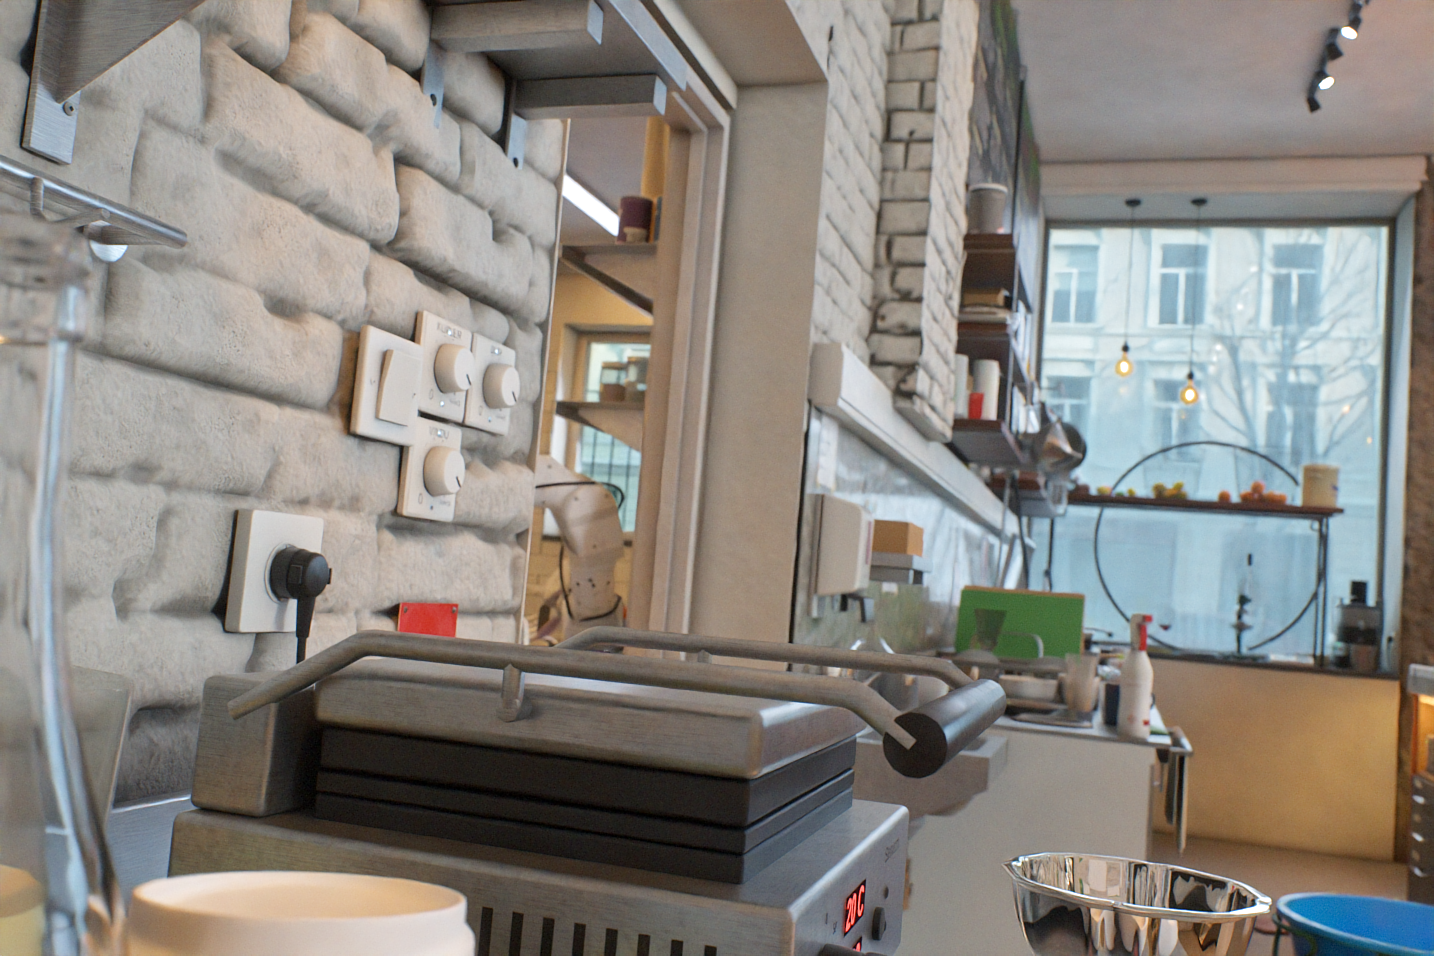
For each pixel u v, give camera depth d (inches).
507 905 21.09
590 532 98.50
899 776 92.33
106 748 30.60
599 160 193.81
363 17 39.49
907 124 118.36
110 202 27.17
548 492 97.36
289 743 23.79
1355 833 262.76
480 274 46.94
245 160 34.67
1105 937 25.21
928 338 122.31
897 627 138.46
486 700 22.55
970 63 141.44
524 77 48.36
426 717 22.86
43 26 27.49
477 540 48.24
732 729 21.18
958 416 147.79
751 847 21.67
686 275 95.82
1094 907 25.19
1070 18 224.06
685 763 21.39
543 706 22.22
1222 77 243.00
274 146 35.22
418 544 43.95
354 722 23.34
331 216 38.53
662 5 83.02
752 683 20.56
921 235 117.46
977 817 108.02
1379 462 287.39
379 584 41.89
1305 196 282.21
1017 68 219.06
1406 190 273.45
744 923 19.90
